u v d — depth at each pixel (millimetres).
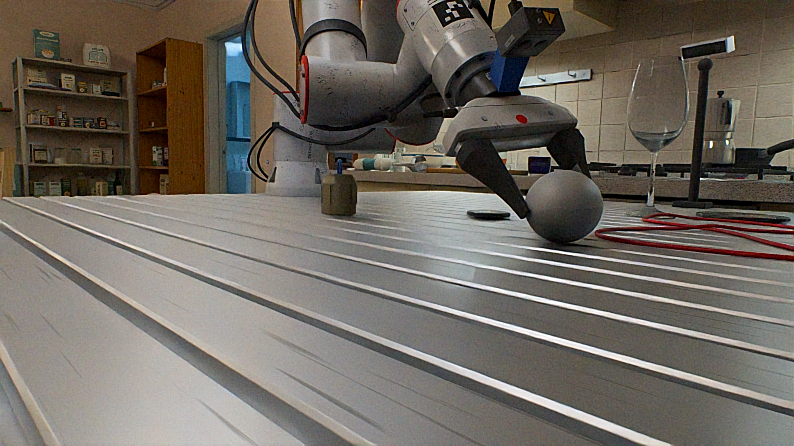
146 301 218
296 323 193
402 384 140
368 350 166
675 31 1747
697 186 1018
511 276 292
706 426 121
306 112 578
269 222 541
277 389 136
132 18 5207
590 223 414
